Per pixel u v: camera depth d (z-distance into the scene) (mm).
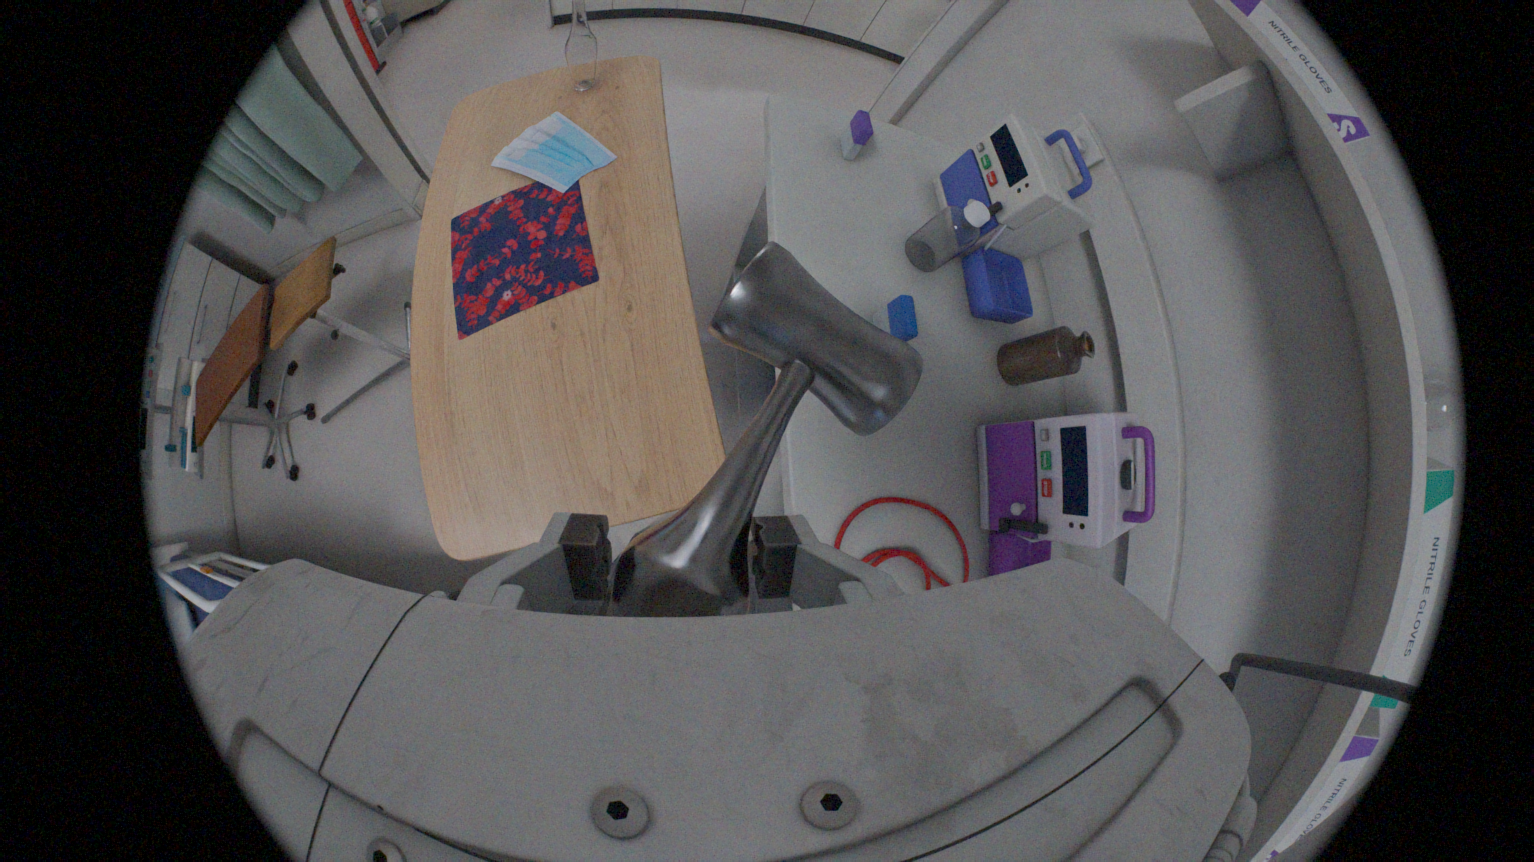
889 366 114
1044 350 444
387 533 808
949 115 731
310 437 638
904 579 460
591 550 76
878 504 451
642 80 405
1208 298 307
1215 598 301
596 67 375
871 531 447
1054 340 427
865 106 1583
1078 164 317
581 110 373
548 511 366
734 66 1336
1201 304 321
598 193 390
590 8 934
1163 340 368
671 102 1230
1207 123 146
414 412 304
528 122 344
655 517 1188
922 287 492
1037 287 590
